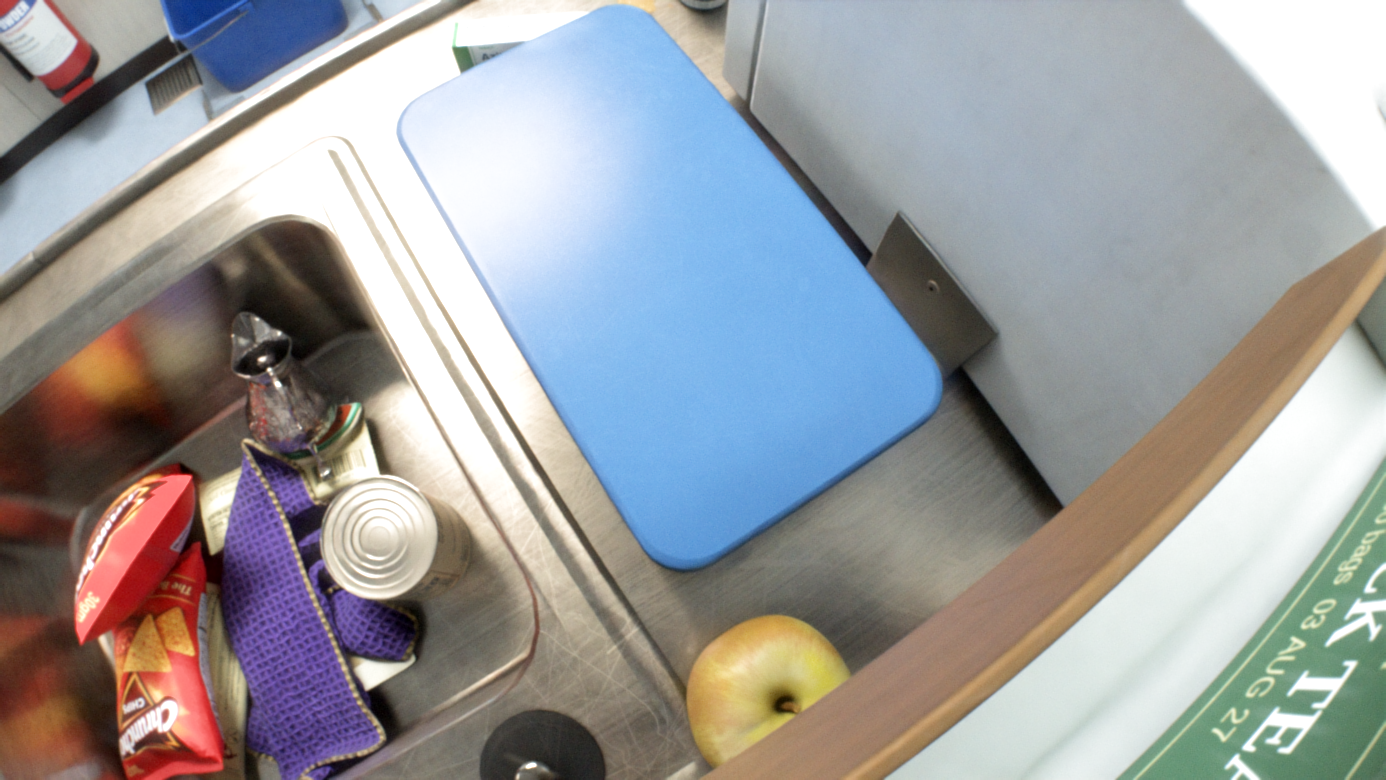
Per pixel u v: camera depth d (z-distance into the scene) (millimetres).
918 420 320
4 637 411
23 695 398
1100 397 300
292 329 550
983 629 108
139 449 541
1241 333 210
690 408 322
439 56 484
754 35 391
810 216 350
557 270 342
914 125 316
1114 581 93
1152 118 200
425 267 435
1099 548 103
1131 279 248
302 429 494
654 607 376
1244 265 196
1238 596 116
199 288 454
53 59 1251
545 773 325
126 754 431
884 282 419
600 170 358
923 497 392
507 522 387
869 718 104
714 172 358
